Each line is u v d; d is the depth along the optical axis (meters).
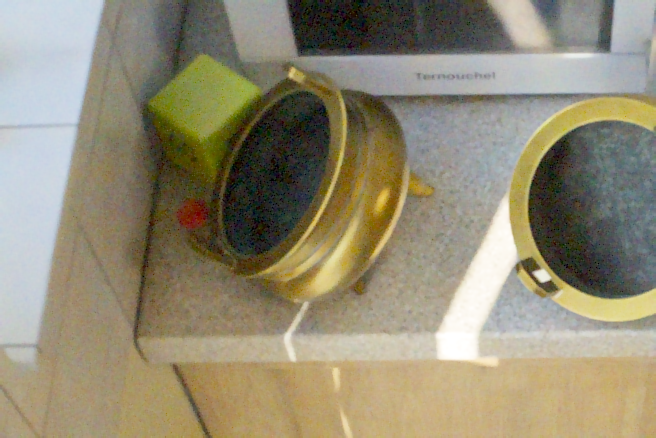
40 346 0.730
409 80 1.033
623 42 1.003
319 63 1.011
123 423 0.931
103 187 0.890
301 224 0.873
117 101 0.923
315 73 0.919
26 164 0.783
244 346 0.966
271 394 1.111
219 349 0.969
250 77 1.022
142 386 0.983
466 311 0.973
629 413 1.167
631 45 1.006
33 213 0.766
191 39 1.092
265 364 1.064
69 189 0.782
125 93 0.942
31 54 0.825
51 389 0.781
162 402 1.040
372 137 0.899
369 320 0.967
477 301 0.977
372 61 1.012
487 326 0.968
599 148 0.976
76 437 0.826
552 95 1.072
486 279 0.987
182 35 1.094
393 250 0.997
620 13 0.974
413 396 1.125
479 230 1.007
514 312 0.974
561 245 0.989
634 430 1.198
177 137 0.982
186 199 1.014
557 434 1.201
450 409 1.149
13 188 0.775
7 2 0.846
